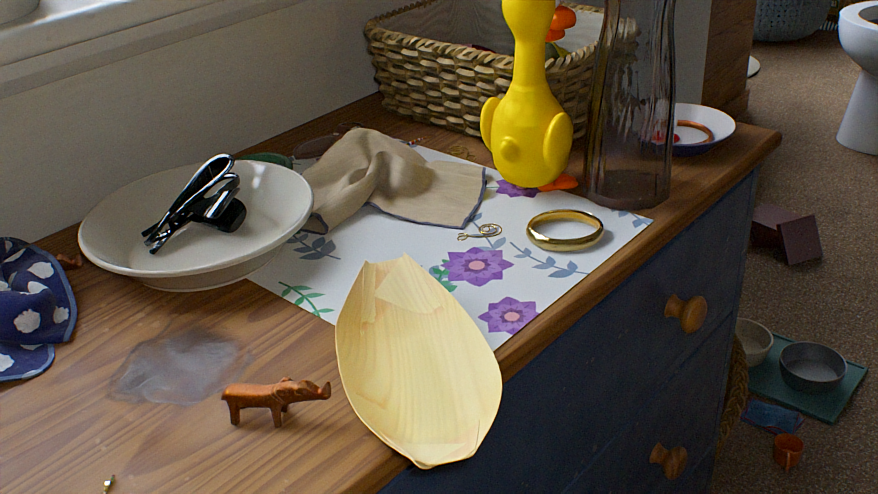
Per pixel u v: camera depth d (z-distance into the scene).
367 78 1.068
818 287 1.933
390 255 0.712
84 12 0.732
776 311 1.864
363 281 0.630
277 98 0.968
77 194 0.817
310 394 0.527
